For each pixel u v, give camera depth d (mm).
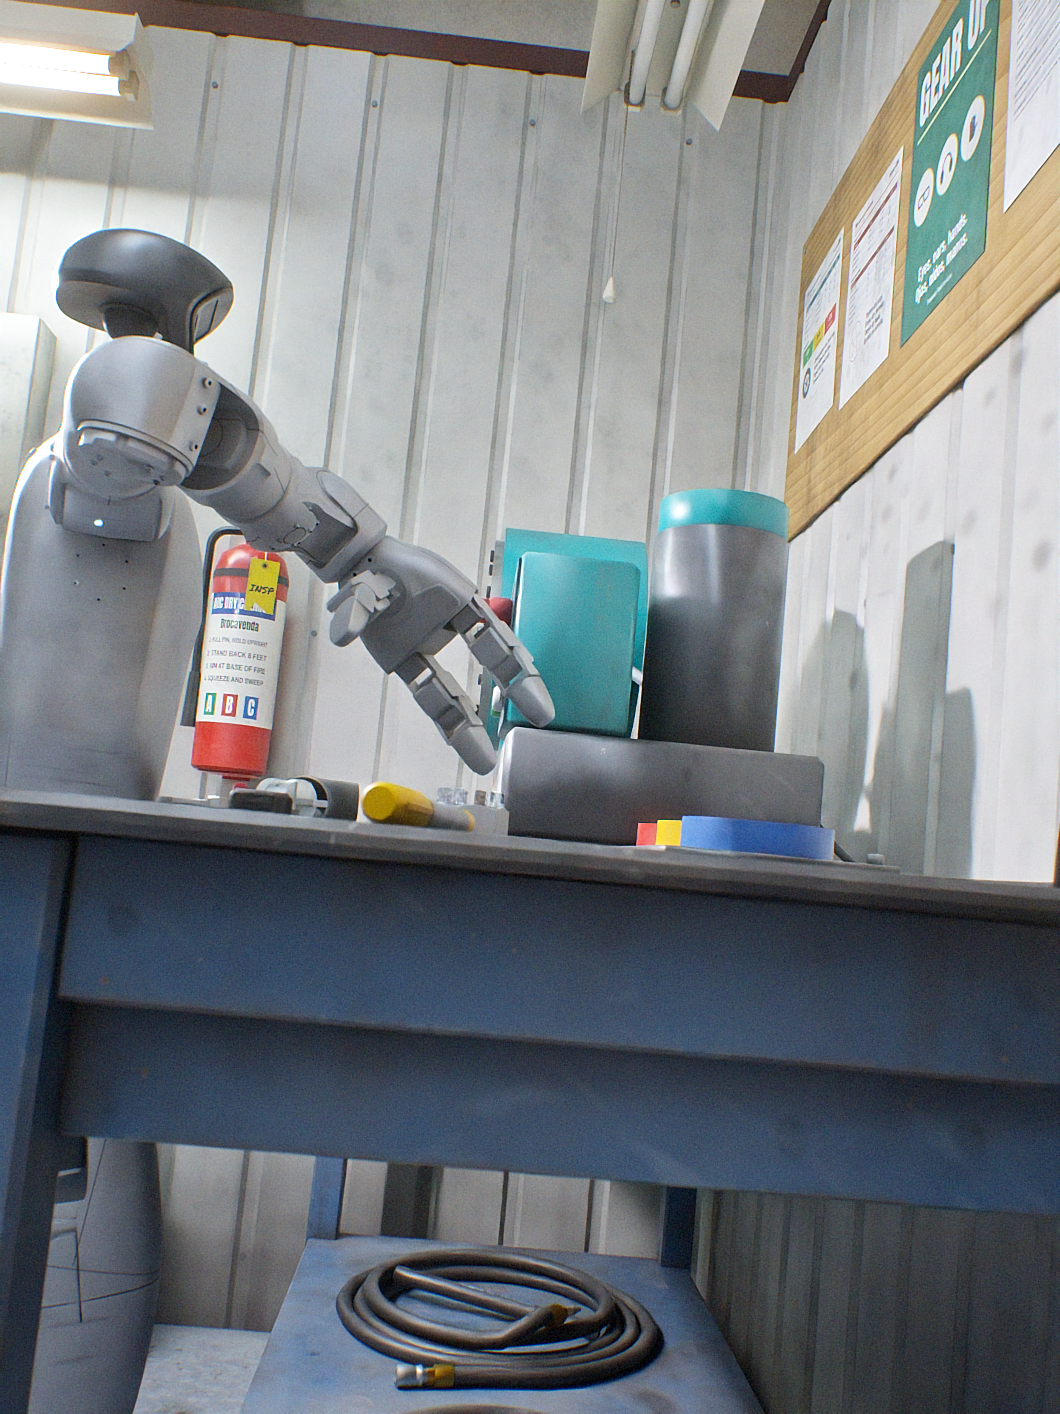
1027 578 1170
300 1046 485
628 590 1311
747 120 2512
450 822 618
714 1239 2194
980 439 1320
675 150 2497
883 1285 1356
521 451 2419
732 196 2494
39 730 916
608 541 1649
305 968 461
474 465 2412
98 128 2439
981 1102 497
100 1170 843
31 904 450
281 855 465
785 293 2377
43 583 918
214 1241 2244
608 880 436
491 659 896
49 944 452
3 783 926
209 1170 2257
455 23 2692
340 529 877
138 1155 857
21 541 922
